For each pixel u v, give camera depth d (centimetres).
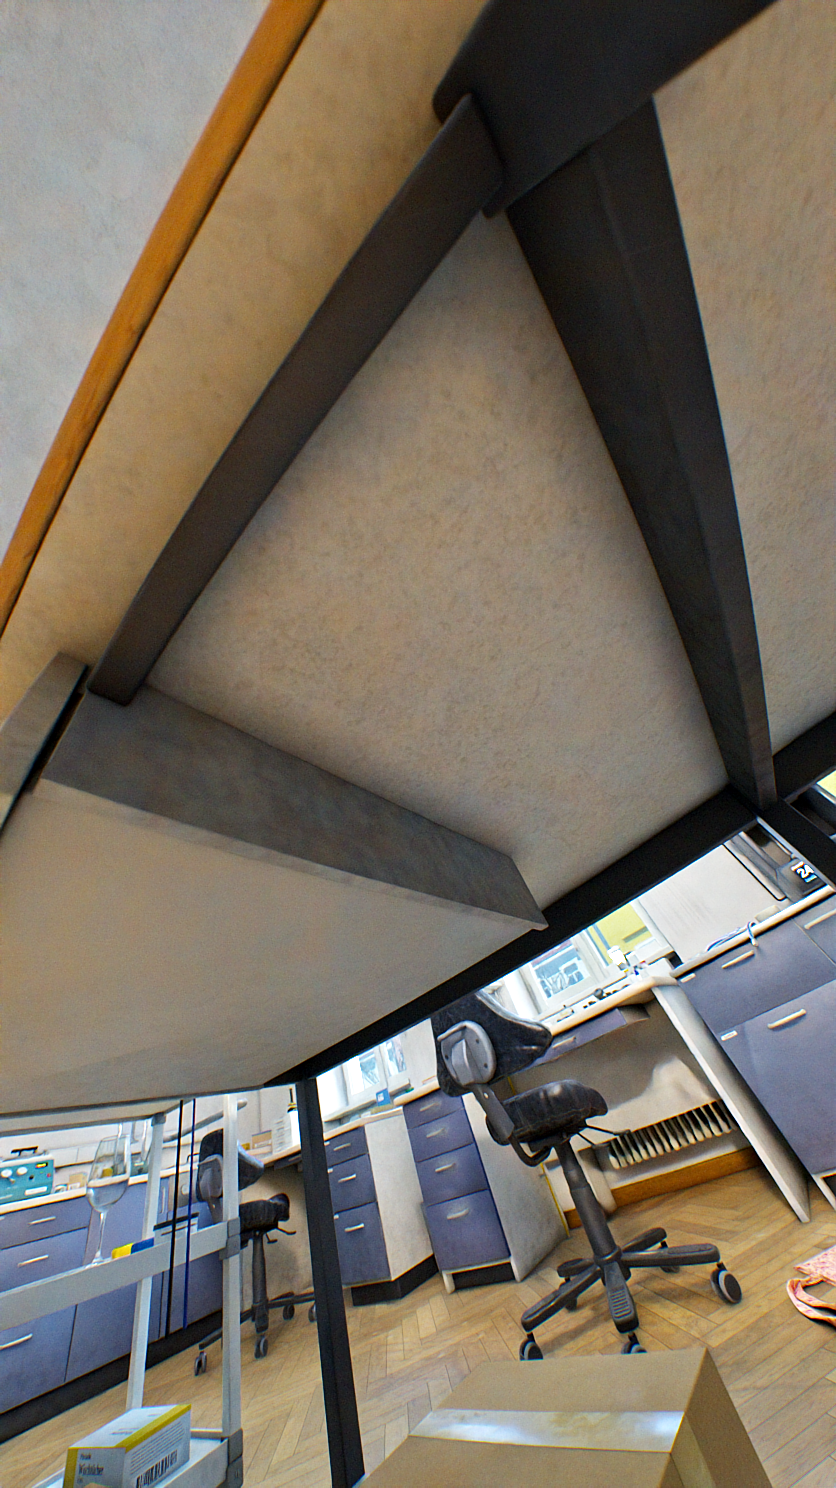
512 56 9.7
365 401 18.5
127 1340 203.0
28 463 185.1
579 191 12.1
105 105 125.9
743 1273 104.7
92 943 25.5
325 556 22.9
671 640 34.9
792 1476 52.8
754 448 24.9
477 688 32.6
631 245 12.6
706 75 13.8
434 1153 201.9
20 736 16.7
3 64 115.1
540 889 65.0
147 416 16.7
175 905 25.0
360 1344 152.9
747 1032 144.0
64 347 163.2
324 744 32.3
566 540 26.0
